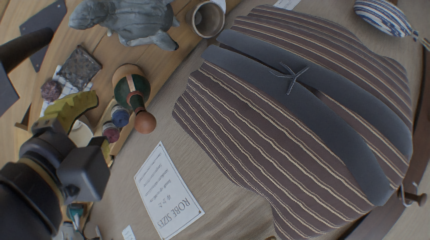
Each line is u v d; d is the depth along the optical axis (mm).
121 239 428
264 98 225
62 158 52
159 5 193
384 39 170
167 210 354
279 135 195
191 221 308
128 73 335
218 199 298
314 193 149
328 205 136
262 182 192
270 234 218
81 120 304
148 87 370
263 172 192
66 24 202
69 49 248
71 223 612
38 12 331
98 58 323
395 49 149
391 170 96
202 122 285
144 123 263
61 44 222
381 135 115
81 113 95
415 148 93
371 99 127
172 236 319
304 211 150
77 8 89
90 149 63
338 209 128
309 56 200
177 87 487
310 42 200
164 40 247
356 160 124
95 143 126
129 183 482
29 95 591
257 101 232
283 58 219
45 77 230
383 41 173
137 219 408
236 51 297
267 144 198
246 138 219
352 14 231
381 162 107
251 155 209
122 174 525
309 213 146
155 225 359
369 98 130
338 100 158
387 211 100
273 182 181
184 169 369
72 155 55
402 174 83
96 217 600
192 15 330
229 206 280
